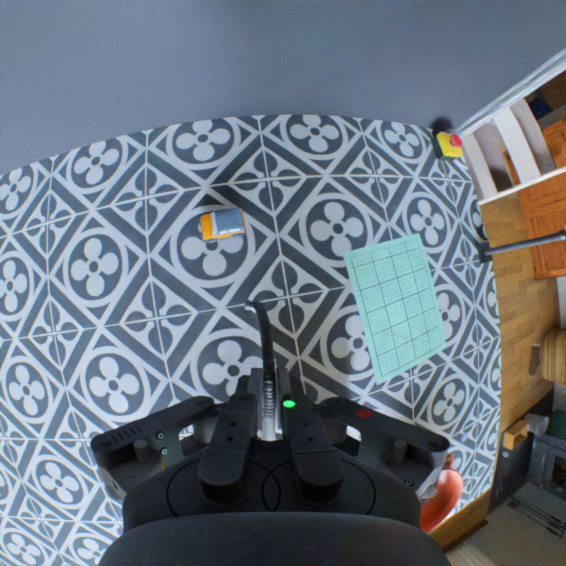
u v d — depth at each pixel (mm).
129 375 451
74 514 365
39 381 394
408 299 592
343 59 394
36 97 267
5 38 152
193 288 496
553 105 2133
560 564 758
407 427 87
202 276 502
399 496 54
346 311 558
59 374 410
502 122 921
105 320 450
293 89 477
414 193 627
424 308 601
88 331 438
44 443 376
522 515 1311
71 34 199
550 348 1600
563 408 1636
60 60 229
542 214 1542
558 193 1349
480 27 274
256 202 536
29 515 327
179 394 471
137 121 453
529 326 1676
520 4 207
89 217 455
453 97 504
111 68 290
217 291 506
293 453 70
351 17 290
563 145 1198
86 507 378
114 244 466
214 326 499
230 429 80
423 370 591
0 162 356
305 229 554
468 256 654
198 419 97
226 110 510
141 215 483
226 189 525
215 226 467
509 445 1468
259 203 538
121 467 63
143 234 481
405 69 419
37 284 414
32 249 415
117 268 464
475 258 661
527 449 1629
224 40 312
